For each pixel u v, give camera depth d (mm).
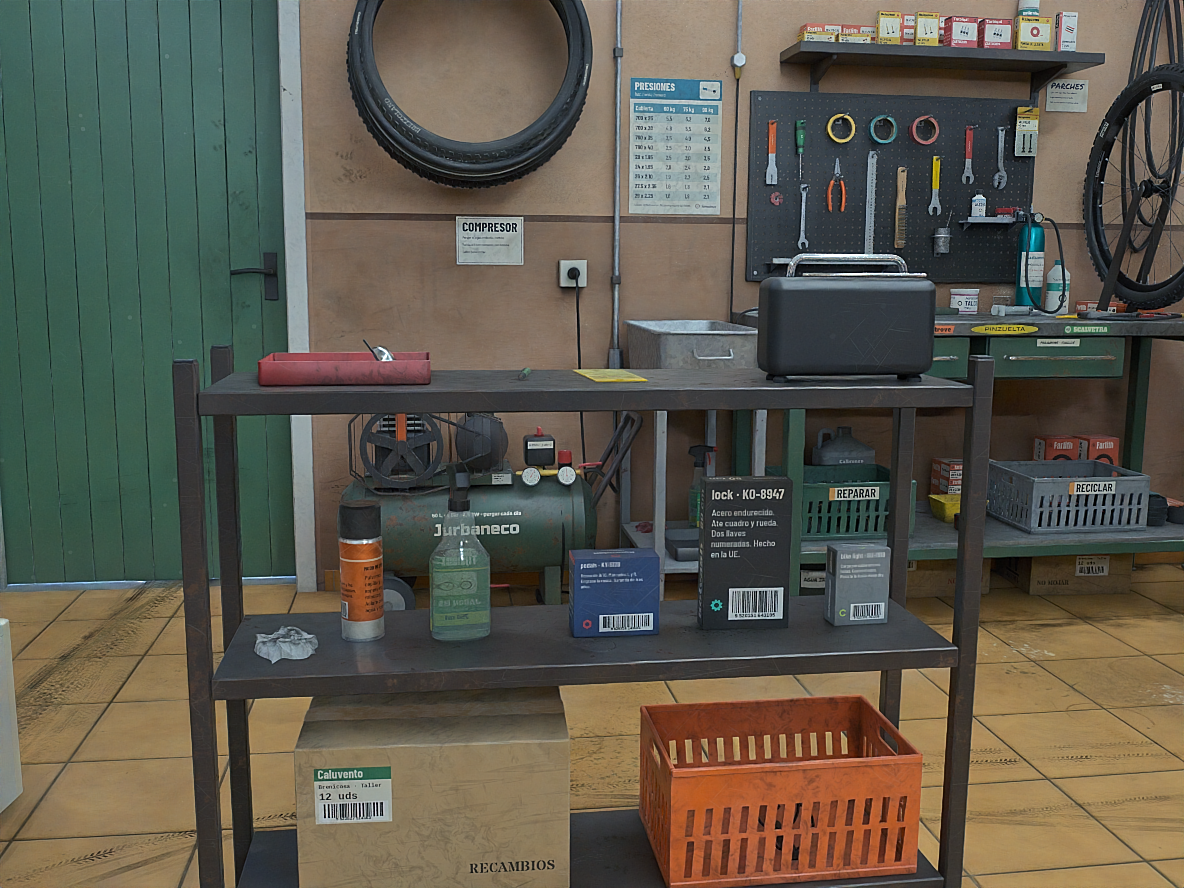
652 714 1984
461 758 1676
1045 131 3817
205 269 3653
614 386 1636
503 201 3599
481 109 3547
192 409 1528
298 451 3620
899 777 1785
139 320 3648
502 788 1690
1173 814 2224
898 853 1870
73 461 3686
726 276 3738
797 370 1689
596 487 3784
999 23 3566
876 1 3669
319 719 1755
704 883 1763
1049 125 3815
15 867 1998
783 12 3633
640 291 3705
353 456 3655
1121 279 3637
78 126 3534
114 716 2672
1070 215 3875
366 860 1685
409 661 1667
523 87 3554
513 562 3386
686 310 3736
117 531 3740
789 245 3733
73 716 2668
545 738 1694
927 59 3554
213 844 1624
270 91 3599
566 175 3615
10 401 3630
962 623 1739
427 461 3362
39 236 3567
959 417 3929
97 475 3703
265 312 3700
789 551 1812
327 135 3494
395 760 1666
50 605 3525
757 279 3736
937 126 3698
